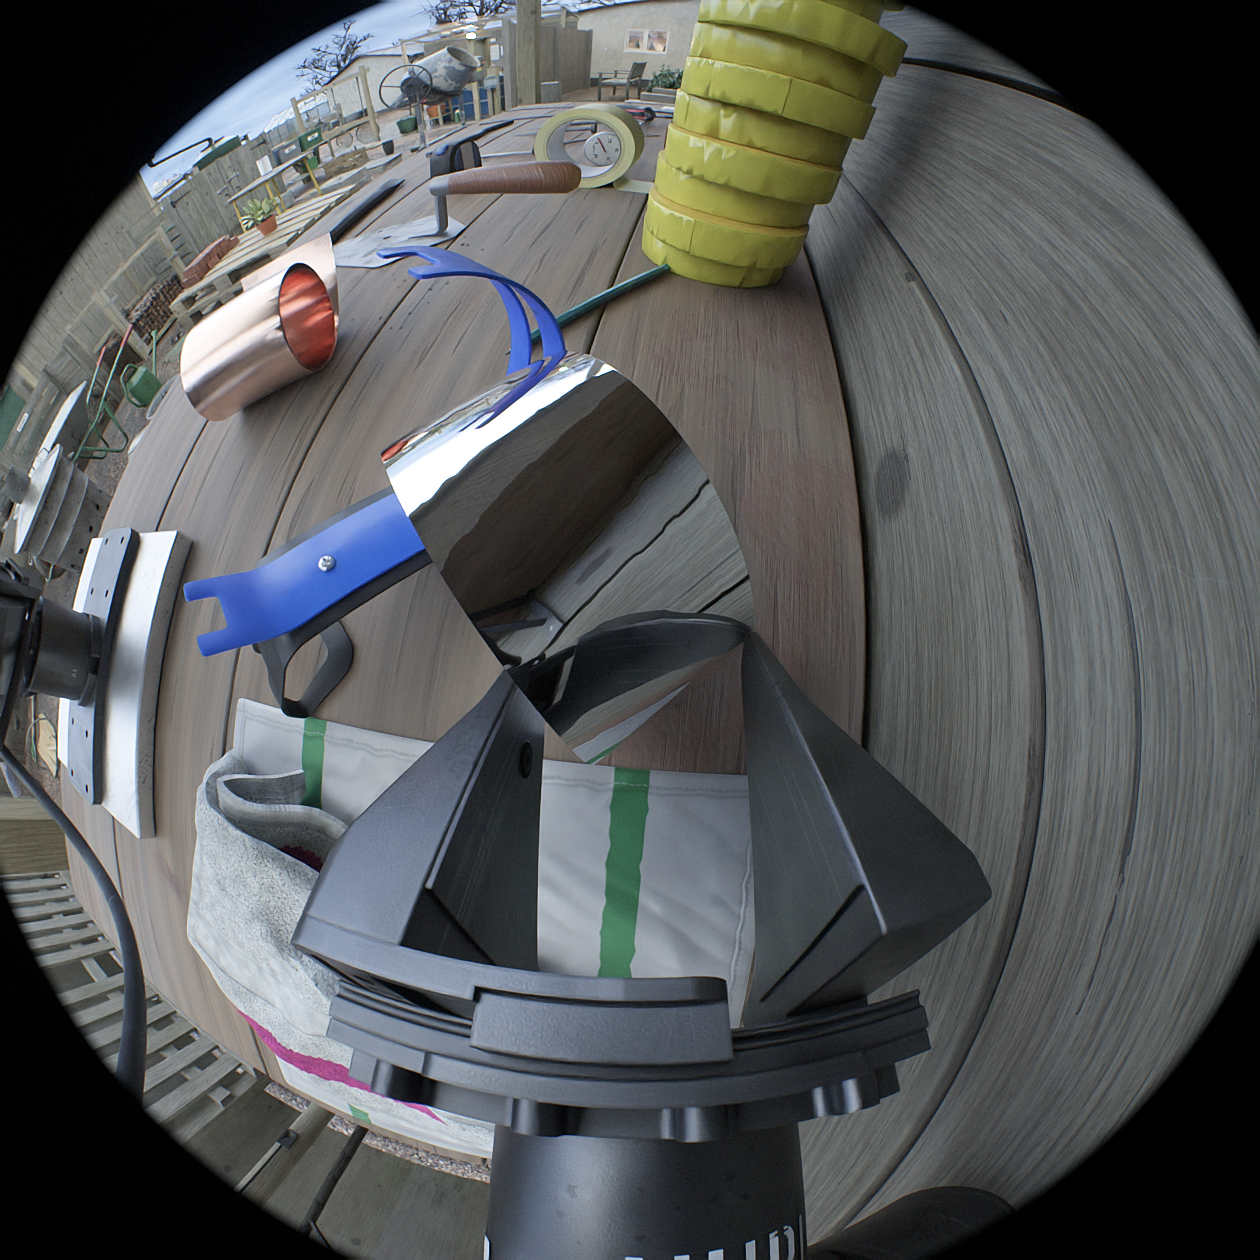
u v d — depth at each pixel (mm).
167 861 125
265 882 106
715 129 122
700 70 79
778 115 100
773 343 233
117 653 132
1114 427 59
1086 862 60
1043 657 96
